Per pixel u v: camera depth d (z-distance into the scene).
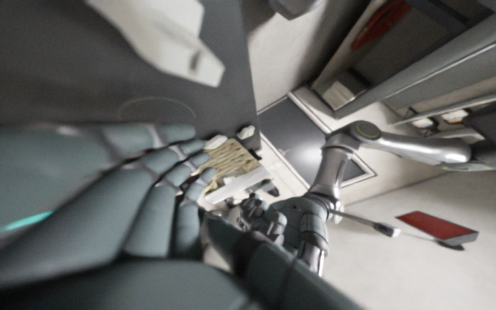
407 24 0.851
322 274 0.857
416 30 0.839
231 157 0.221
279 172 1.595
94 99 0.057
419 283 0.622
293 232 0.136
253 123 0.208
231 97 0.106
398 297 0.610
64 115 0.058
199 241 0.054
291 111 1.606
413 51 0.913
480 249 0.638
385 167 1.321
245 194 1.300
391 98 1.224
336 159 0.277
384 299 0.624
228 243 0.056
